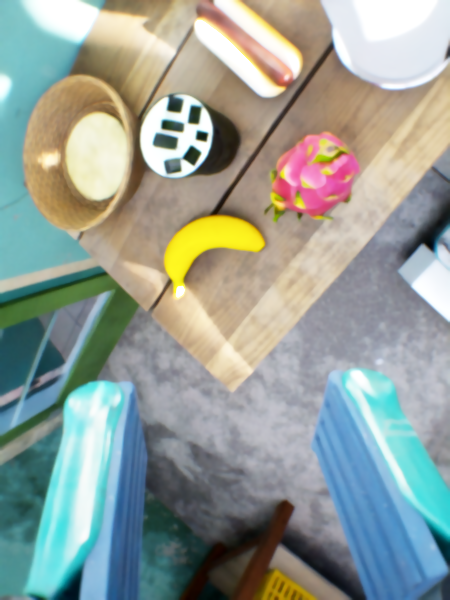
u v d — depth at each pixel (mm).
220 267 495
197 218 491
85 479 53
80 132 514
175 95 370
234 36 373
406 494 54
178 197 494
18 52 430
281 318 479
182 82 450
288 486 1502
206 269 504
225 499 1662
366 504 60
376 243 1140
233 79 425
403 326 1168
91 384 71
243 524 1663
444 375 1149
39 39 440
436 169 1015
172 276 500
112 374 1735
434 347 1142
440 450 1210
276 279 469
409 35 239
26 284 844
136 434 71
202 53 430
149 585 1476
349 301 1219
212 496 1689
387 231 1117
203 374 1522
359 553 63
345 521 69
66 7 431
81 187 541
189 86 448
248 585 1126
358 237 417
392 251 1126
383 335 1201
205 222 452
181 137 379
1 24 380
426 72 333
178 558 1655
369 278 1175
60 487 52
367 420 67
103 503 51
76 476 54
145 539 1642
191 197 486
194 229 457
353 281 1198
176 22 431
